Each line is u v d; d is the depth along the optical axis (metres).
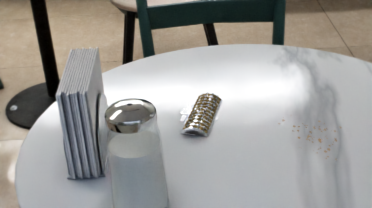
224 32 2.956
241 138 0.799
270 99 0.886
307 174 0.721
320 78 0.935
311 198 0.682
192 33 2.968
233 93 0.909
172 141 0.802
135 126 0.604
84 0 3.490
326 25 2.960
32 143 0.817
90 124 0.703
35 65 2.745
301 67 0.972
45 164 0.771
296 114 0.844
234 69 0.979
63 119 0.692
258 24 3.021
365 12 3.080
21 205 0.703
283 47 1.044
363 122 0.816
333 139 0.784
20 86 2.567
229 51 1.042
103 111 0.771
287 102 0.875
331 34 2.861
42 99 2.364
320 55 1.007
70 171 0.731
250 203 0.680
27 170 0.762
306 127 0.812
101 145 0.735
